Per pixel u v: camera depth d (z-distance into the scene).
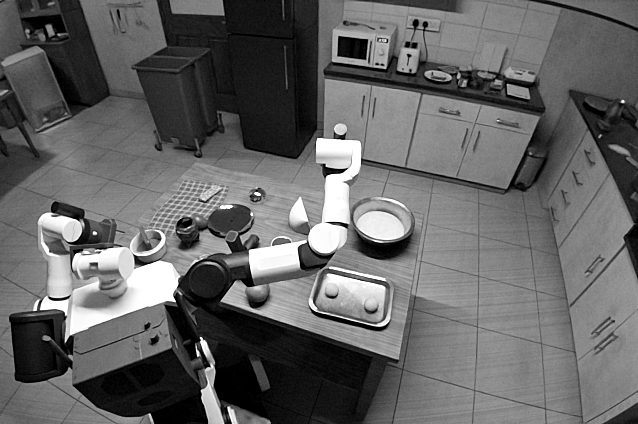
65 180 3.019
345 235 0.842
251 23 2.470
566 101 2.642
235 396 1.564
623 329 1.424
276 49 2.551
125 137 3.555
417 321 2.043
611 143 1.968
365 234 1.269
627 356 1.336
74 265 0.658
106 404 0.633
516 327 2.004
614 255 1.652
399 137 2.853
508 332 1.981
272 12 2.366
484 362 1.851
